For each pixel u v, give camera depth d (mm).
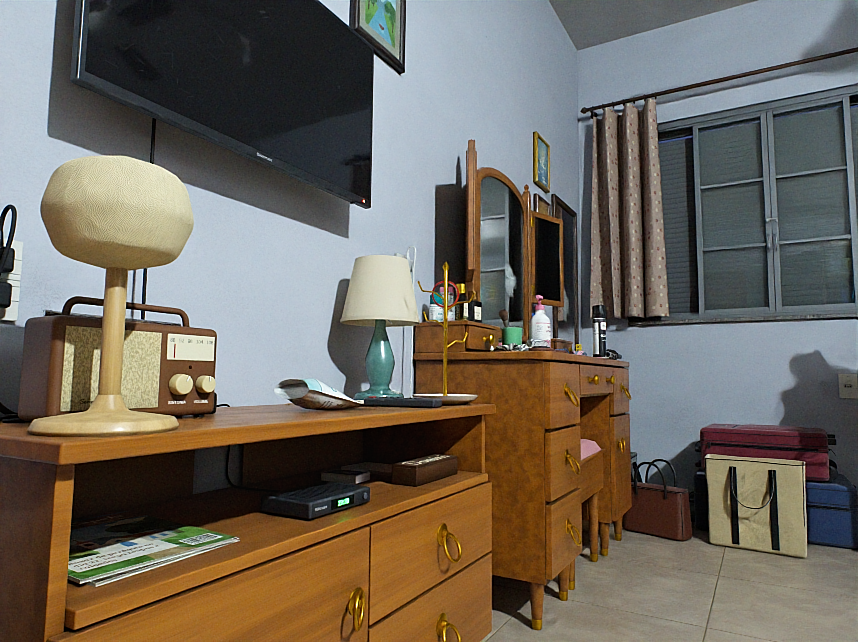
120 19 901
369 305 1366
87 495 918
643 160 3400
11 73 863
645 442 3286
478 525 1300
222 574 694
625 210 3326
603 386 2111
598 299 3413
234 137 1089
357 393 1411
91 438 566
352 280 1421
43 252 891
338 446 1459
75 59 845
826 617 1667
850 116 3033
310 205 1429
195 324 1125
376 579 958
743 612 1697
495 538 1625
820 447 2427
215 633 679
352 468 1375
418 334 1806
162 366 807
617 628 1580
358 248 1593
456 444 1409
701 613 1687
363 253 1613
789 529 2239
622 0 3205
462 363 1726
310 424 825
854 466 2800
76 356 706
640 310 3254
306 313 1401
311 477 1285
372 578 949
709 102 3274
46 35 908
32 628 548
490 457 1654
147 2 943
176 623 635
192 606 653
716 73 3269
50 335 691
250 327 1246
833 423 2856
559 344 2485
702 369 3172
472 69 2294
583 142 3624
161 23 964
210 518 907
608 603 1756
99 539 758
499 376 1662
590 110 3513
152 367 793
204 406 865
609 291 3347
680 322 3226
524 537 1584
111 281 655
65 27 934
